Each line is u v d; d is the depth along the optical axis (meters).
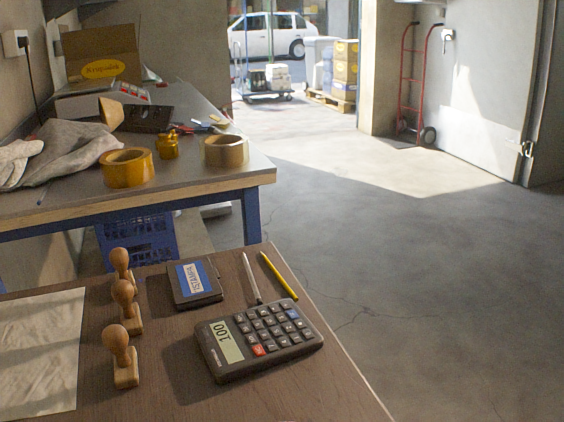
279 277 0.618
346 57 4.671
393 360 1.394
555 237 2.117
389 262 1.968
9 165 0.718
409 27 3.615
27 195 0.703
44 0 1.492
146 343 0.498
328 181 2.928
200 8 2.918
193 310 0.560
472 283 1.782
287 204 2.593
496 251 2.017
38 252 1.125
